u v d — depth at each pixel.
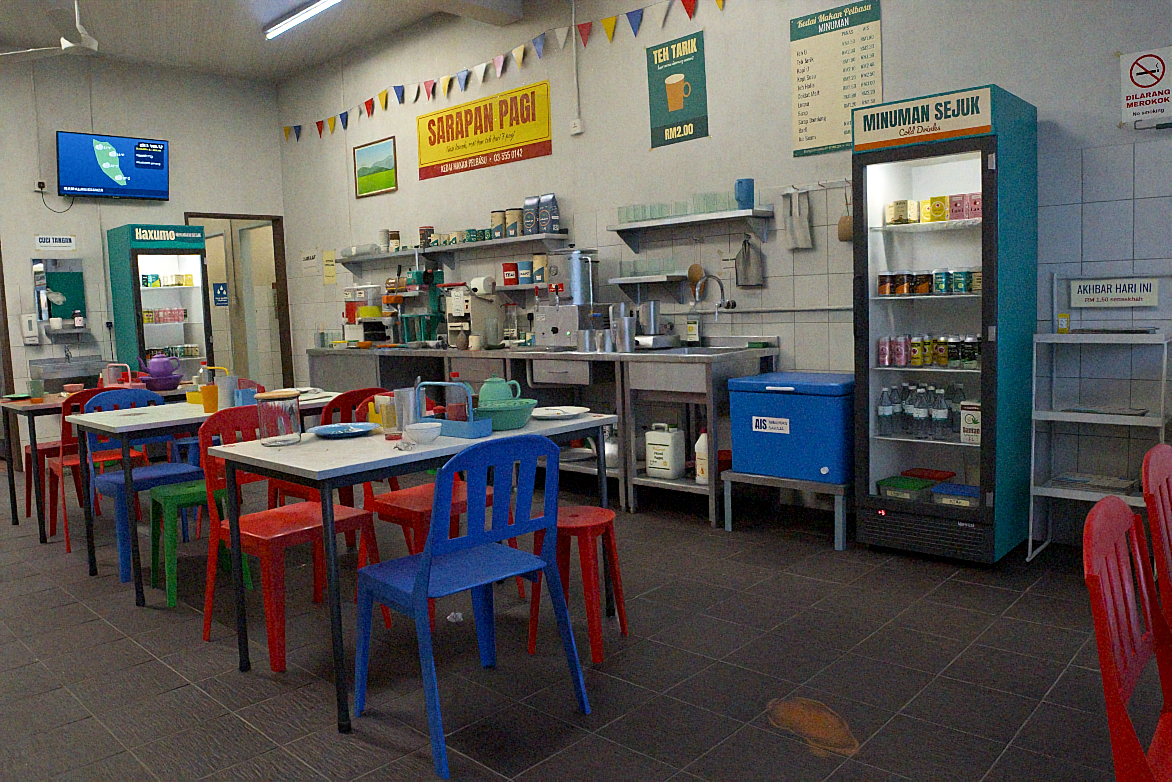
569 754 2.183
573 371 4.876
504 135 5.987
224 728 2.367
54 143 6.715
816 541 4.006
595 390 5.646
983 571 3.461
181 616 3.284
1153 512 1.519
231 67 7.456
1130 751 1.080
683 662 2.723
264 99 8.022
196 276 7.212
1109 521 1.274
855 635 2.874
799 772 2.050
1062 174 3.617
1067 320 3.527
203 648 2.957
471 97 6.188
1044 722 2.215
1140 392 3.499
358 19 6.404
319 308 7.947
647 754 2.169
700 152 4.889
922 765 2.048
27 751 2.238
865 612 3.079
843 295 4.384
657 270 5.192
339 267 7.637
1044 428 3.780
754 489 4.878
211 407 3.667
